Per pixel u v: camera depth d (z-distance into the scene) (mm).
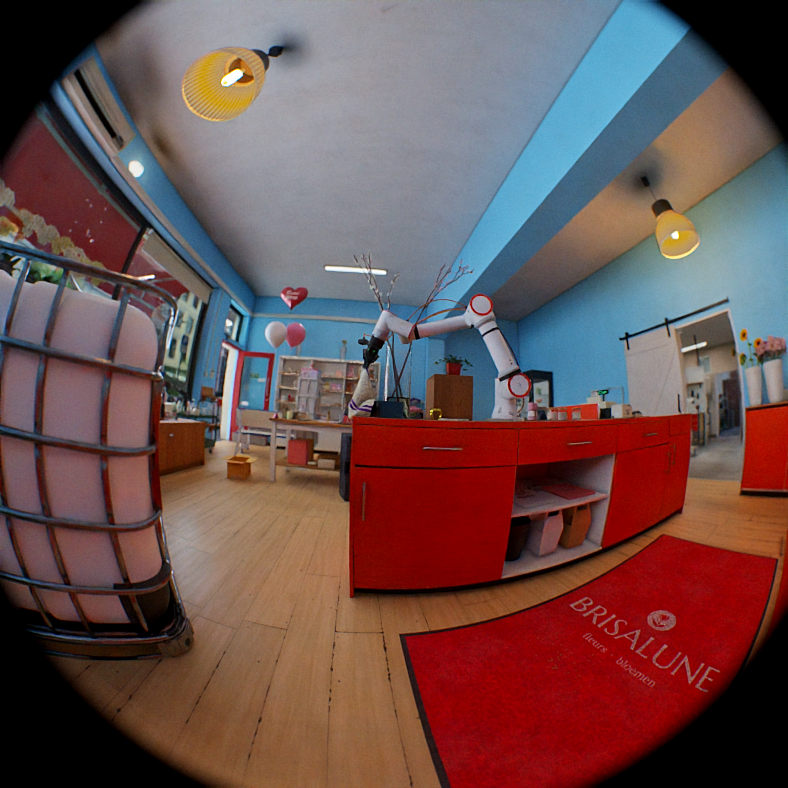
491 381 6288
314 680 371
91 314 305
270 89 1137
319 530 1598
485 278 3242
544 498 1165
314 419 3661
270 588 829
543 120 1374
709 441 3283
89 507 242
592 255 3292
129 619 193
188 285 3118
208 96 646
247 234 3378
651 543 881
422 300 5958
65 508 174
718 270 1244
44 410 175
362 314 6065
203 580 702
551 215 1867
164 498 1355
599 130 846
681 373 2044
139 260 2440
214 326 3977
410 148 2051
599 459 1209
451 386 1388
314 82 1173
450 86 1250
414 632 669
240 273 4583
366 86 1286
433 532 969
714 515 725
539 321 5655
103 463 305
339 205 2976
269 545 1237
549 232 2110
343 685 372
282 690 293
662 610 343
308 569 1073
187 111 997
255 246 3738
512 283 4751
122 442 374
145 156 1185
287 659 436
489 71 1014
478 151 1984
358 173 2424
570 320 4537
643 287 2648
